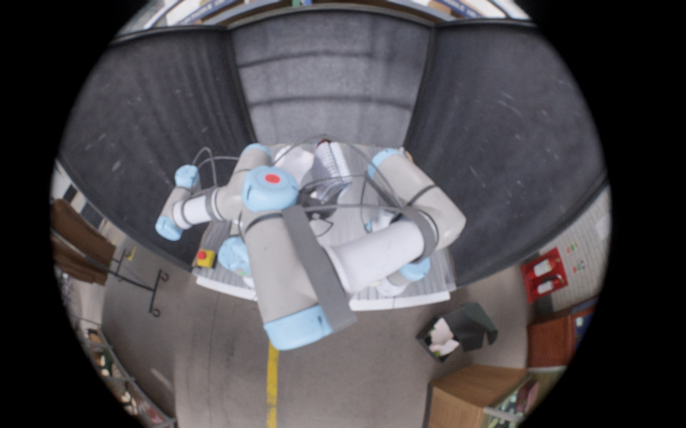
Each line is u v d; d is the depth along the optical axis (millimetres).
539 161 140
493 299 913
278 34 426
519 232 223
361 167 875
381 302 468
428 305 1014
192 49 237
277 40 457
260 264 113
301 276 108
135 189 235
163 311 829
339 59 569
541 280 673
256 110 812
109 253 386
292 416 497
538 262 794
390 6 331
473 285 1049
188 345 712
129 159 191
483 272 324
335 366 786
